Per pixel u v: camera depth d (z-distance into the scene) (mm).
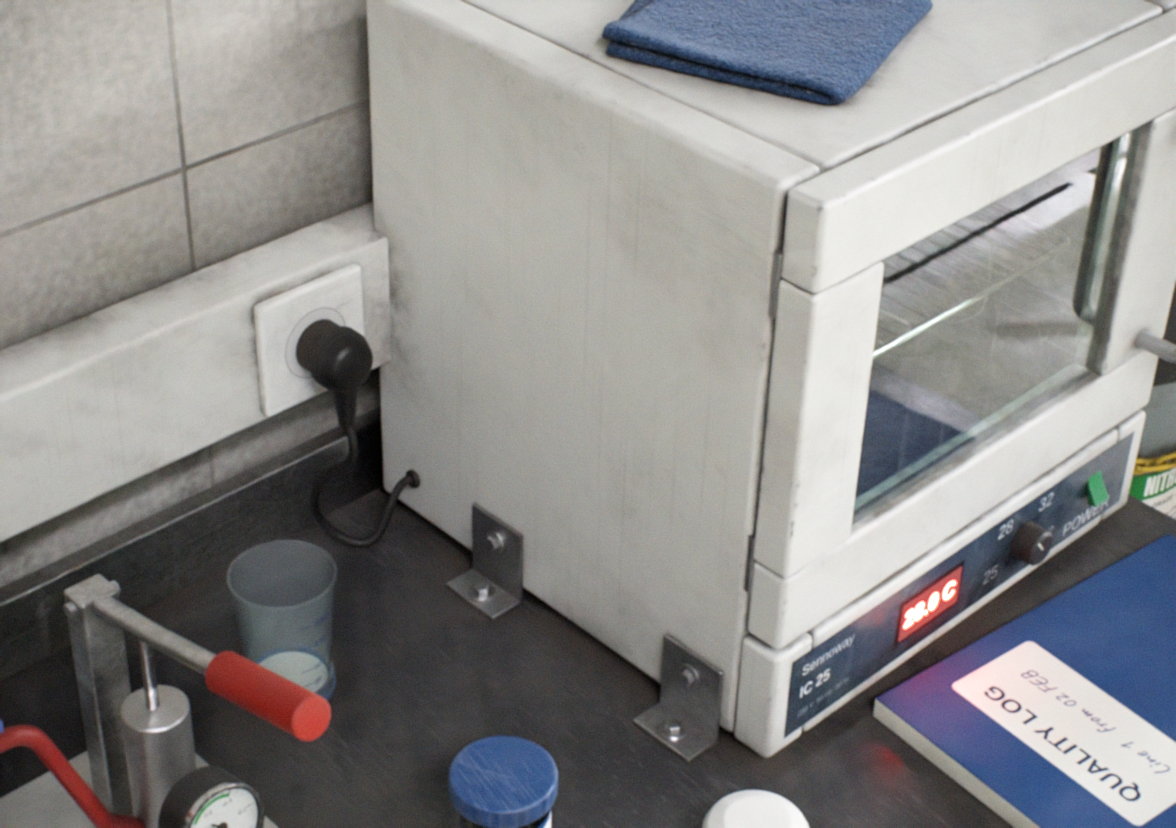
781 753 1282
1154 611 1383
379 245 1347
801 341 1091
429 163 1283
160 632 1072
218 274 1302
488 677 1334
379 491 1500
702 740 1284
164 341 1250
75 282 1248
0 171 1176
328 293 1320
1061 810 1224
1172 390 1841
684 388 1179
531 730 1293
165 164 1259
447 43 1222
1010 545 1375
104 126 1214
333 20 1305
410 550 1443
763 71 1146
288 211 1348
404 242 1337
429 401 1387
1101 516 1469
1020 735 1278
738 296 1115
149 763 1118
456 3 1245
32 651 1326
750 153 1088
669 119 1119
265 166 1317
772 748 1255
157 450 1285
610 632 1330
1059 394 1349
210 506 1385
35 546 1316
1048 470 1380
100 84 1199
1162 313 1390
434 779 1255
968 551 1333
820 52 1171
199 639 1358
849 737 1296
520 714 1305
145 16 1201
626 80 1159
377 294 1366
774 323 1109
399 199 1322
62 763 1075
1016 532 1373
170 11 1213
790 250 1071
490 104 1214
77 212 1227
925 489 1257
